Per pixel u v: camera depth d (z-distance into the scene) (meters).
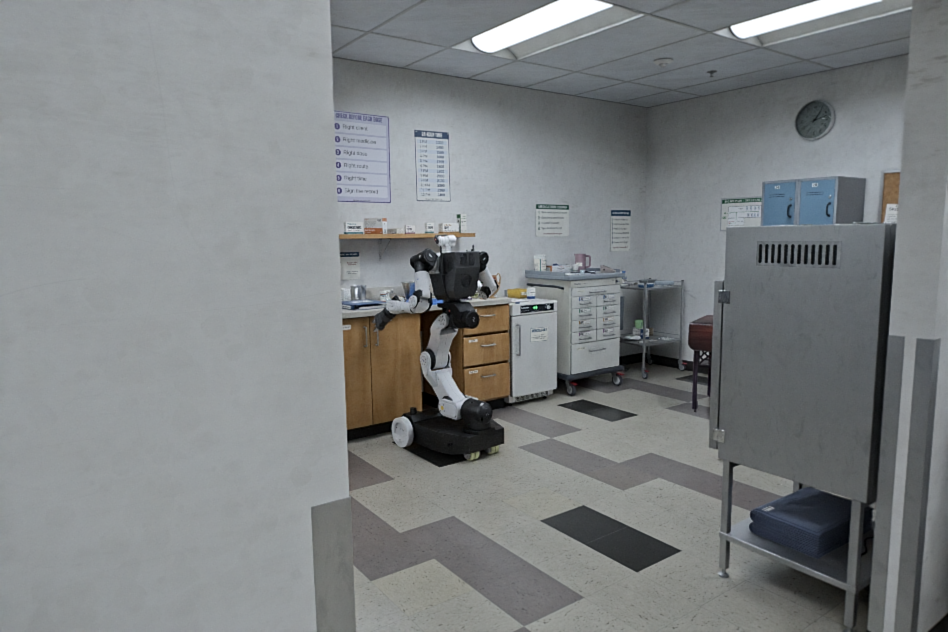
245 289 0.700
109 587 0.649
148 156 0.633
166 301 0.655
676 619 2.334
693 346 4.895
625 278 6.333
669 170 6.492
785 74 5.299
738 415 2.476
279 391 0.734
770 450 2.381
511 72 5.125
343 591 0.806
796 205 5.020
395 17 3.788
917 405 1.925
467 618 2.355
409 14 3.748
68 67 0.587
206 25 0.652
